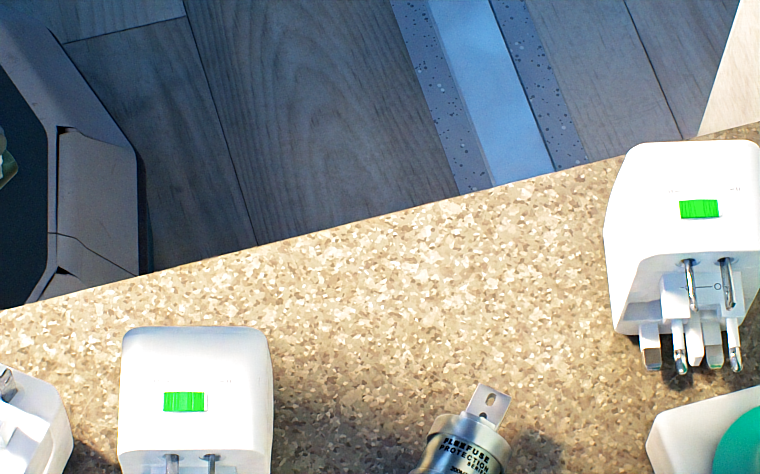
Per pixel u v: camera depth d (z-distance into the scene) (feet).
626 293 2.330
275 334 2.431
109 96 6.105
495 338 2.438
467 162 6.041
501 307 2.457
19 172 5.011
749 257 2.249
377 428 2.379
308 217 5.936
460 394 2.402
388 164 6.028
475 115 6.109
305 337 2.430
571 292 2.470
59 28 6.212
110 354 2.411
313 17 6.262
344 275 2.470
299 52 6.200
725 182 2.261
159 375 2.130
